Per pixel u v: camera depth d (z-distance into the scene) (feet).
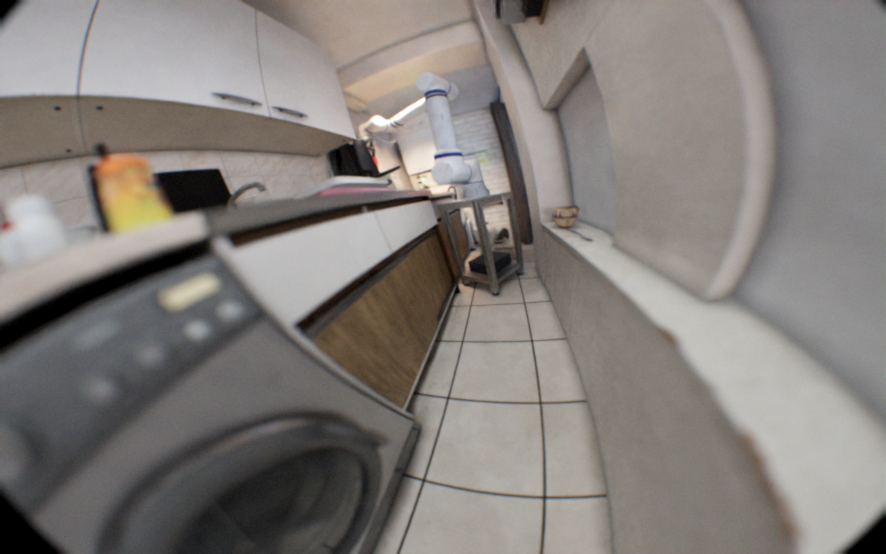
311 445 0.458
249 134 1.398
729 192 0.422
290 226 1.054
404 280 2.209
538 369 2.055
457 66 2.925
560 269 2.541
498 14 1.031
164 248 0.354
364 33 1.733
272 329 0.662
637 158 0.969
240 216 0.634
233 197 1.355
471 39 2.039
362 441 0.690
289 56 1.154
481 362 2.394
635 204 1.169
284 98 1.348
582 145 2.002
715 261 0.567
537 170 2.831
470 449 1.217
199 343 0.350
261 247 0.784
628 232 1.348
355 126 4.015
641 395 0.680
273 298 0.806
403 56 2.421
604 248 1.655
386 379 1.492
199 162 1.180
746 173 0.313
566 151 2.547
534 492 0.671
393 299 1.924
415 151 5.858
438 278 3.511
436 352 2.752
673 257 0.876
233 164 1.583
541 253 3.796
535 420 1.401
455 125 6.011
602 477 0.625
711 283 0.595
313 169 2.898
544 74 1.591
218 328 0.427
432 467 1.056
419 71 2.942
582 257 1.654
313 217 1.238
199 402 0.274
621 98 0.802
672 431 0.363
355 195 1.453
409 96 4.026
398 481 0.860
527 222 6.324
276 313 0.802
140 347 0.182
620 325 1.047
